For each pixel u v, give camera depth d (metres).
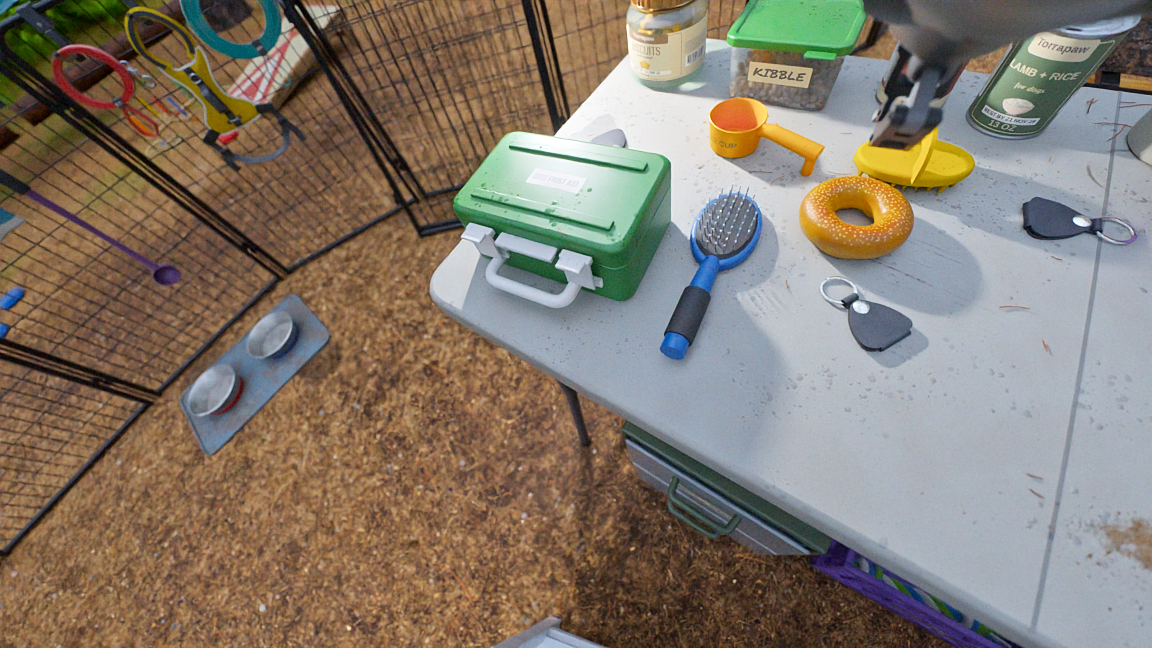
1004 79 0.408
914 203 0.423
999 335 0.342
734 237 0.429
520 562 1.000
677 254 0.458
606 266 0.393
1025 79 0.392
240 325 1.658
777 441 0.342
